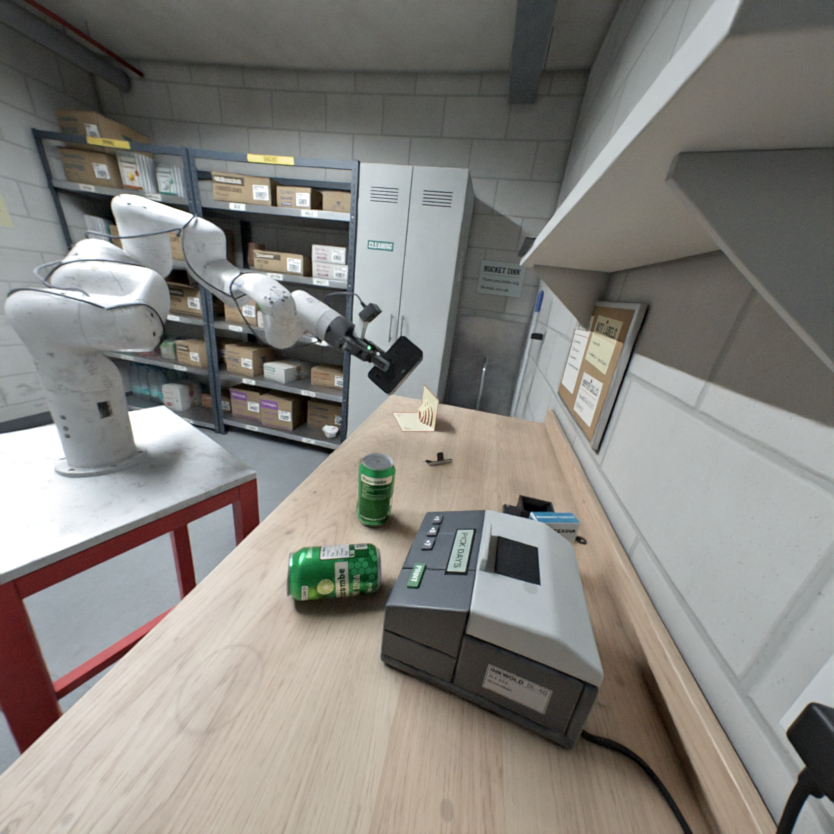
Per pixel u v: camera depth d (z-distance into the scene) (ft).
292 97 7.166
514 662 1.025
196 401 9.612
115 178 7.435
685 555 1.290
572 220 1.181
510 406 8.189
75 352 1.809
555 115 6.233
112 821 0.871
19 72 7.003
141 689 1.105
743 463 1.111
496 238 7.091
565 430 3.172
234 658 1.203
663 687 1.209
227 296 2.424
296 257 6.830
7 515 1.645
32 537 1.537
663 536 1.434
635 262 1.994
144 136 7.758
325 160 6.020
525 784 0.997
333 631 1.328
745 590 1.032
